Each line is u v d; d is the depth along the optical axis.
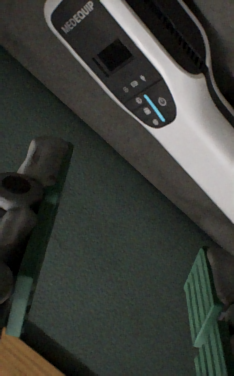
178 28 0.348
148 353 0.472
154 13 0.342
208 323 0.177
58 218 0.472
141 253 0.501
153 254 0.507
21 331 0.132
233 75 0.390
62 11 0.349
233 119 0.371
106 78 0.370
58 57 0.467
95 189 0.499
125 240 0.497
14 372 0.402
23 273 0.122
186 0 0.366
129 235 0.501
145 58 0.340
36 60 0.484
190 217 0.532
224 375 0.151
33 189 0.148
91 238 0.481
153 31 0.335
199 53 0.354
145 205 0.520
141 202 0.519
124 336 0.466
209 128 0.359
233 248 0.532
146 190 0.526
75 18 0.347
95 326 0.457
